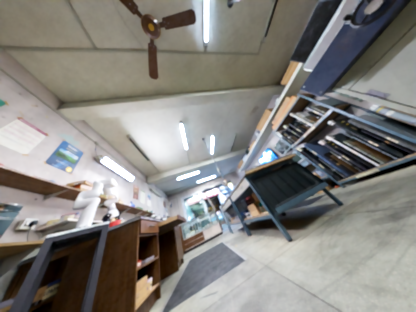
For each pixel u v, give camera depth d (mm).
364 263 462
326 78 472
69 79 1542
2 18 1076
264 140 4059
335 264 525
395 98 390
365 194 1180
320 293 431
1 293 796
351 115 1634
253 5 1676
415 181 930
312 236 871
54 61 1380
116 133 2390
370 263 450
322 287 450
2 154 983
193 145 3720
